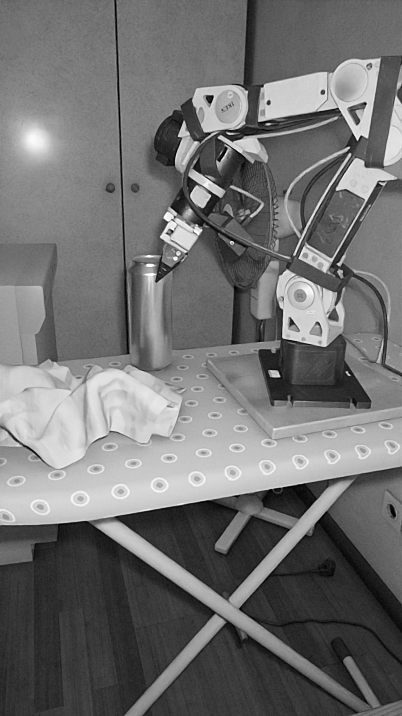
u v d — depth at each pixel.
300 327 0.672
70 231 2.016
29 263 1.510
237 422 0.643
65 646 1.319
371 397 0.681
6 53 1.743
